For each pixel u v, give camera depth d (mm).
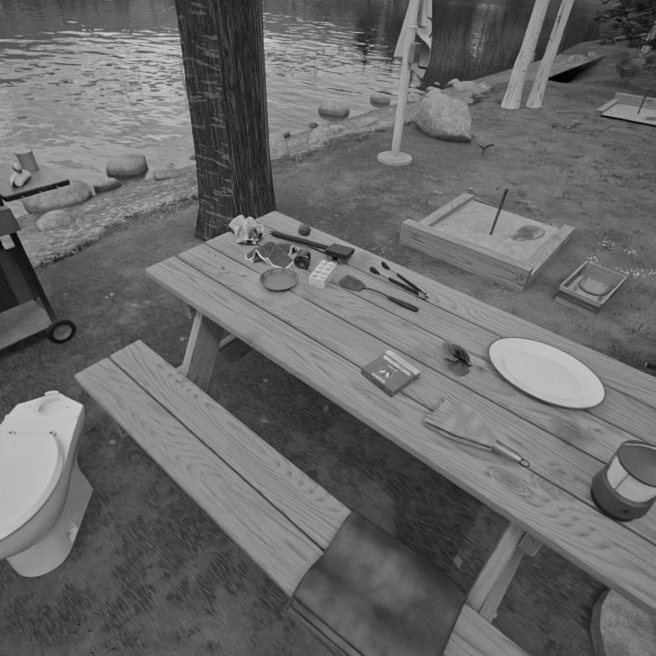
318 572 1137
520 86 6738
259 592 1528
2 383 2216
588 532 980
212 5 2391
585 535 975
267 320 1513
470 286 3035
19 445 1454
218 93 2679
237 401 2179
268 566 1192
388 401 1253
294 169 4666
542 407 1255
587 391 1290
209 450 1465
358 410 1227
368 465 1928
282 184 4288
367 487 1847
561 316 2808
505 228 3651
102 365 1747
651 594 887
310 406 2171
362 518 1274
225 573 1571
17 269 2147
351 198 4092
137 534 1665
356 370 1343
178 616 1464
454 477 1086
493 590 1201
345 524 1243
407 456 1970
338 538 1221
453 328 1516
